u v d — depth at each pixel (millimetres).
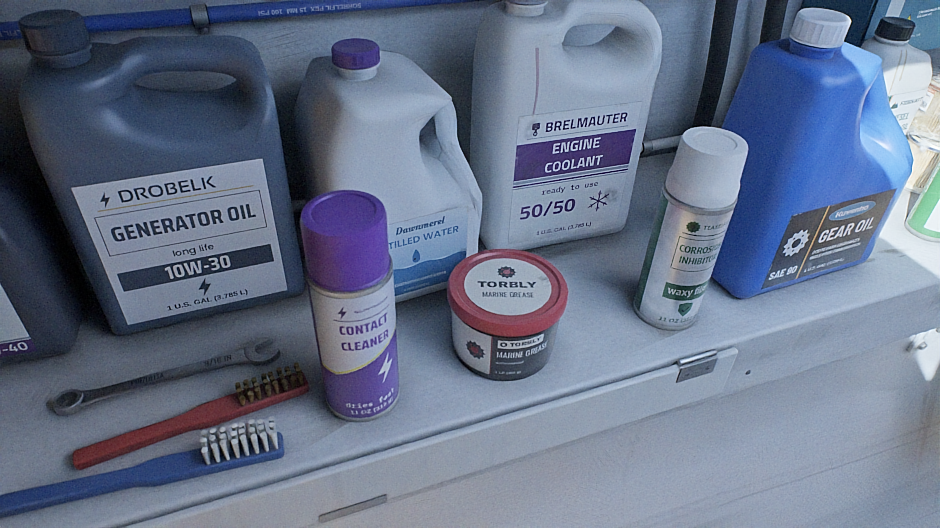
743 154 544
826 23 544
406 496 599
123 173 523
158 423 536
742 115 626
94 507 486
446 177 643
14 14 568
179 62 526
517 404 577
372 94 543
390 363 534
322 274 458
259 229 601
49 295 566
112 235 550
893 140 659
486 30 628
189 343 622
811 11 567
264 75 540
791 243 653
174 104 558
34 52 482
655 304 645
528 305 567
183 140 533
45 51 481
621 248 766
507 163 662
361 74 562
